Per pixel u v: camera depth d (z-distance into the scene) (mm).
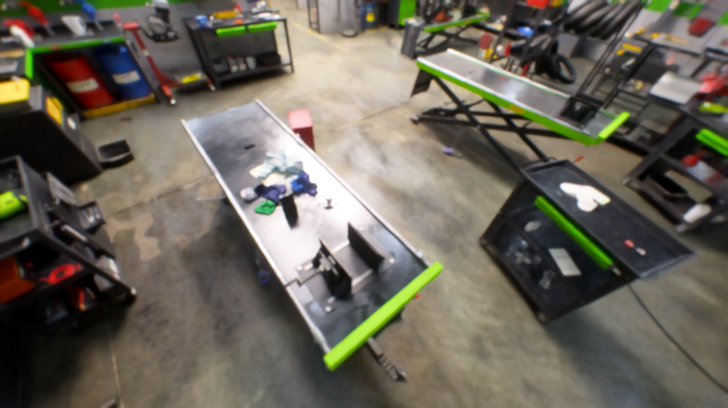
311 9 7899
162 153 3064
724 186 2427
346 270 1113
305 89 4359
